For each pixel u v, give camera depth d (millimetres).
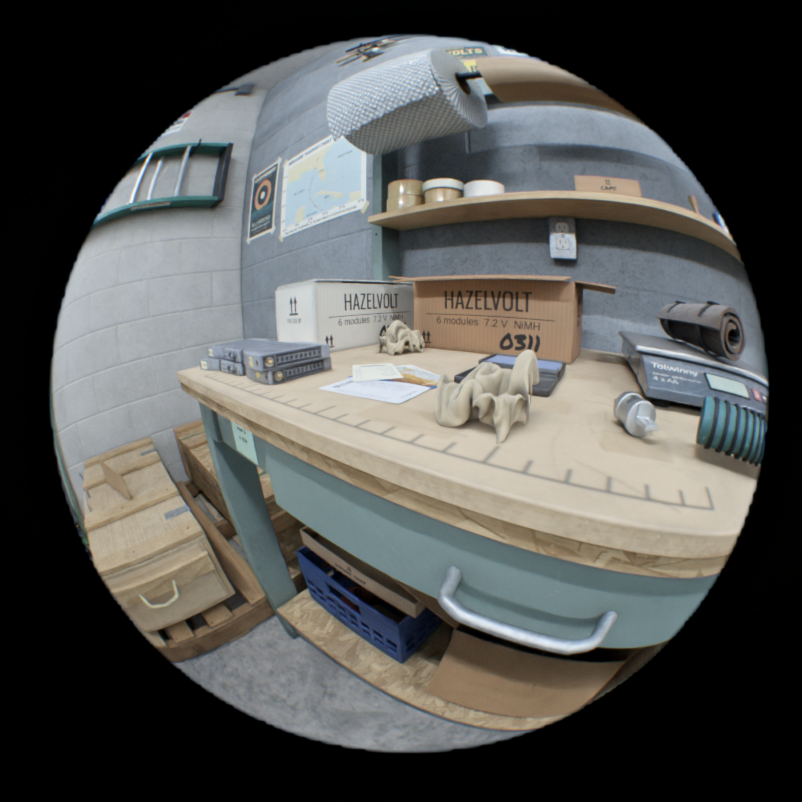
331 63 811
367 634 577
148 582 449
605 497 132
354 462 207
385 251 842
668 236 474
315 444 230
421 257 897
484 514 157
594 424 224
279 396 314
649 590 112
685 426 202
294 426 242
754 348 347
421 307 609
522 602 168
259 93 1085
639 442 185
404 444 204
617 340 638
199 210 1211
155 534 580
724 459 134
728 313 200
